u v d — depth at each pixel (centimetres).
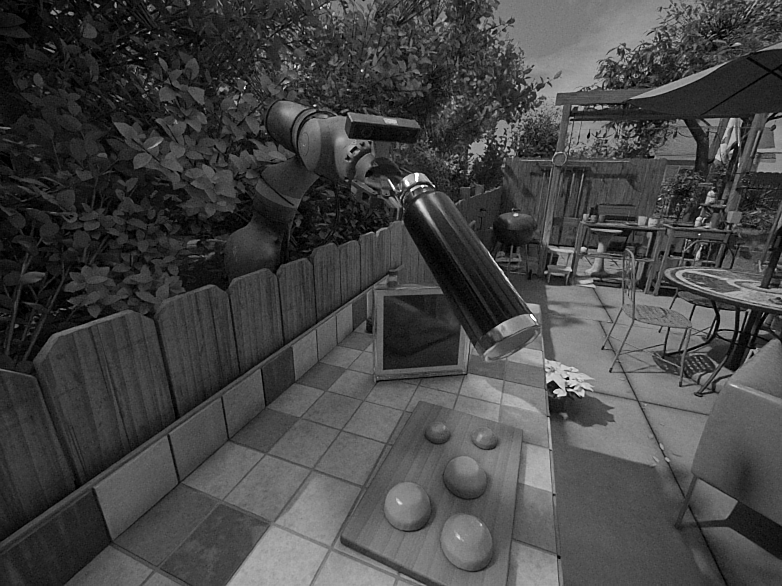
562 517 148.8
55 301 225.3
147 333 52.9
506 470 60.2
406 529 49.3
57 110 253.9
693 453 185.6
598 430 200.8
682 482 167.6
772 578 127.9
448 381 88.8
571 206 707.5
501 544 48.1
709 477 131.4
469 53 826.7
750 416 118.8
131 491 50.3
